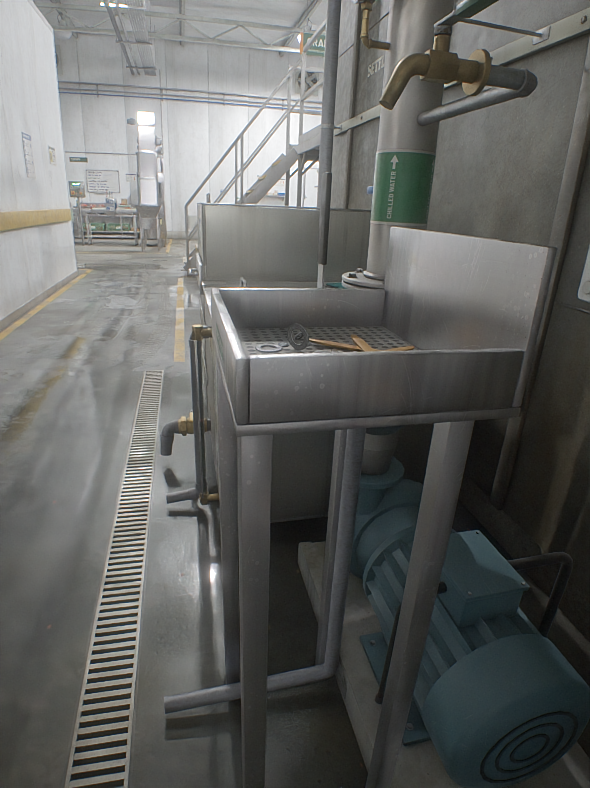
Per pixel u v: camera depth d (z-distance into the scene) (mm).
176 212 13932
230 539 858
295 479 1400
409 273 682
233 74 12865
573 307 1159
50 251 5286
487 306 508
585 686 700
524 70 513
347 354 413
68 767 854
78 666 1059
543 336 1258
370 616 1132
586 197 1099
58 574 1326
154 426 2246
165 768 867
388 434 1024
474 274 528
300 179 6631
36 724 926
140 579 1336
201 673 1063
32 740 895
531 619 1243
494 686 684
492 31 1382
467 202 1581
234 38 12102
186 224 6590
